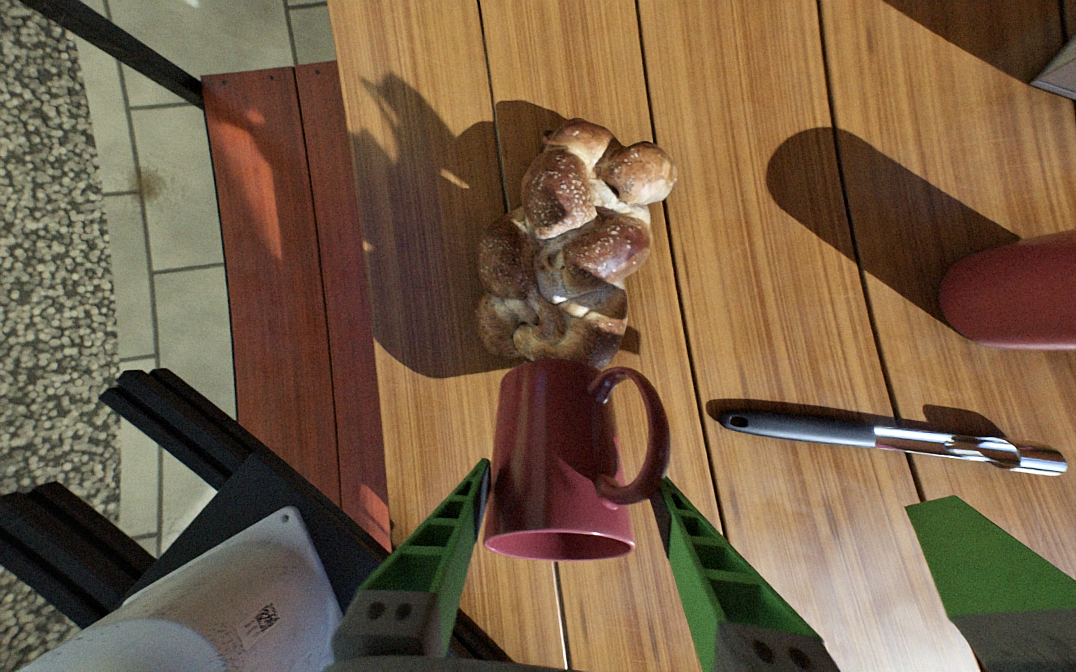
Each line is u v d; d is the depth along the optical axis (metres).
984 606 0.123
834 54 0.326
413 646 0.110
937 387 0.303
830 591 0.298
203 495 1.085
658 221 0.327
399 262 0.341
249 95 0.662
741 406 0.311
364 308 0.622
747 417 0.301
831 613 0.297
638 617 0.306
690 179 0.327
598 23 0.343
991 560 0.138
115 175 1.169
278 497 0.297
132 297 1.141
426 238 0.341
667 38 0.338
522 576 0.314
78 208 1.169
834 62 0.326
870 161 0.318
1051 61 0.313
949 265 0.309
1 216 1.180
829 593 0.298
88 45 1.199
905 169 0.316
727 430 0.311
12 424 1.134
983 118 0.315
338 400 0.614
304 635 0.259
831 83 0.325
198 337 1.119
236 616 0.233
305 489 0.321
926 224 0.312
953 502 0.174
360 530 0.321
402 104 0.352
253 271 0.640
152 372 0.337
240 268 0.642
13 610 1.096
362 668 0.099
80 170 1.176
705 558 0.141
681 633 0.303
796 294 0.314
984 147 0.313
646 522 0.310
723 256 0.321
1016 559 0.135
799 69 0.327
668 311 0.321
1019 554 0.136
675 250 0.324
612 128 0.336
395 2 0.358
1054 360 0.300
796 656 0.105
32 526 0.315
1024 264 0.264
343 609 0.287
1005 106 0.315
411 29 0.356
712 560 0.141
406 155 0.348
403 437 0.330
